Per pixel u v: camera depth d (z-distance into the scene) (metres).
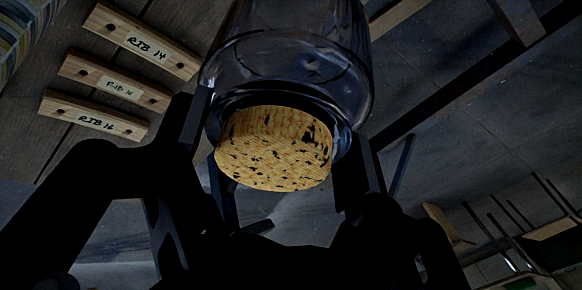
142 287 2.983
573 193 3.403
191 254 0.077
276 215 2.444
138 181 0.098
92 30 0.335
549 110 2.104
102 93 0.421
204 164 1.811
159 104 0.425
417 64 1.562
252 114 0.118
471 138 2.172
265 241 0.095
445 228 2.637
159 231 0.095
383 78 1.587
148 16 0.358
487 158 2.432
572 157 2.721
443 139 2.112
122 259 2.481
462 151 2.278
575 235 4.089
